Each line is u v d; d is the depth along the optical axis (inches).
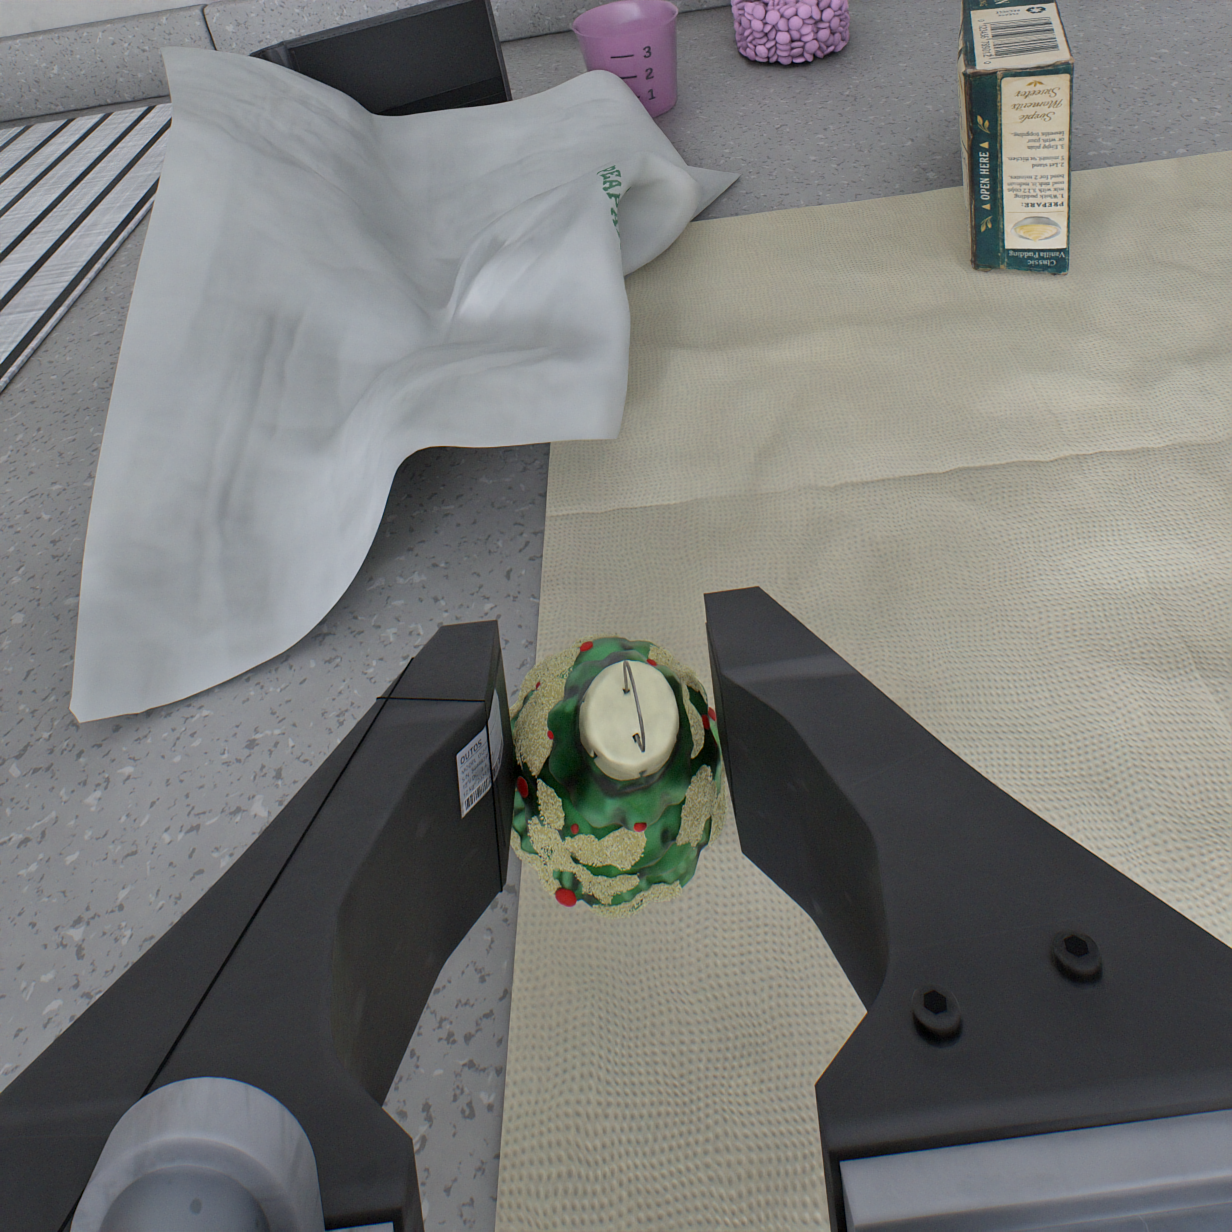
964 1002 3.23
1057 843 3.81
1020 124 13.33
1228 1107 2.86
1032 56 13.12
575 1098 6.90
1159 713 8.61
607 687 4.77
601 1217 6.36
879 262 15.29
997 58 13.34
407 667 5.48
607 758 4.59
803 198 17.48
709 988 7.34
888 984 3.32
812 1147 6.49
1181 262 14.15
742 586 10.43
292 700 10.12
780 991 7.26
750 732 4.97
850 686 4.88
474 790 4.97
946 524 10.72
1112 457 11.16
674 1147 6.60
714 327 14.46
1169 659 9.02
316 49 19.15
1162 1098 2.88
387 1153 2.98
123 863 8.91
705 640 9.92
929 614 9.81
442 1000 7.59
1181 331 12.88
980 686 9.08
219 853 8.85
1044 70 12.89
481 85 20.82
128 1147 2.64
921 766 4.29
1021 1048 3.06
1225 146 16.83
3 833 9.34
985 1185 2.74
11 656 11.20
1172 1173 2.72
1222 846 7.65
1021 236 14.11
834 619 9.93
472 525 11.85
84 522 12.97
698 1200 6.35
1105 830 7.88
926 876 3.73
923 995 3.20
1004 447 11.54
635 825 4.89
